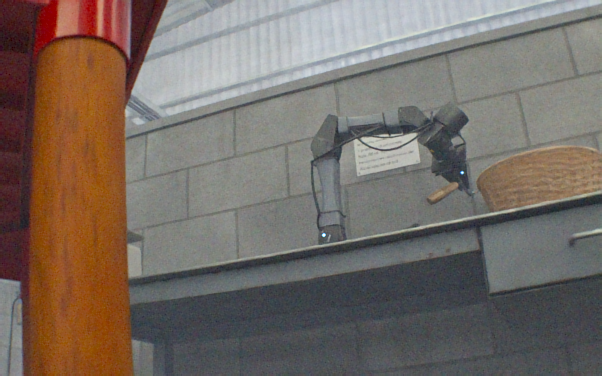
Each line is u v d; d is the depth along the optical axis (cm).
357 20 1059.1
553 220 112.0
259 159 221.9
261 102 230.0
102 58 29.3
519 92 192.5
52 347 23.2
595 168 120.1
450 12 994.5
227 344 202.5
